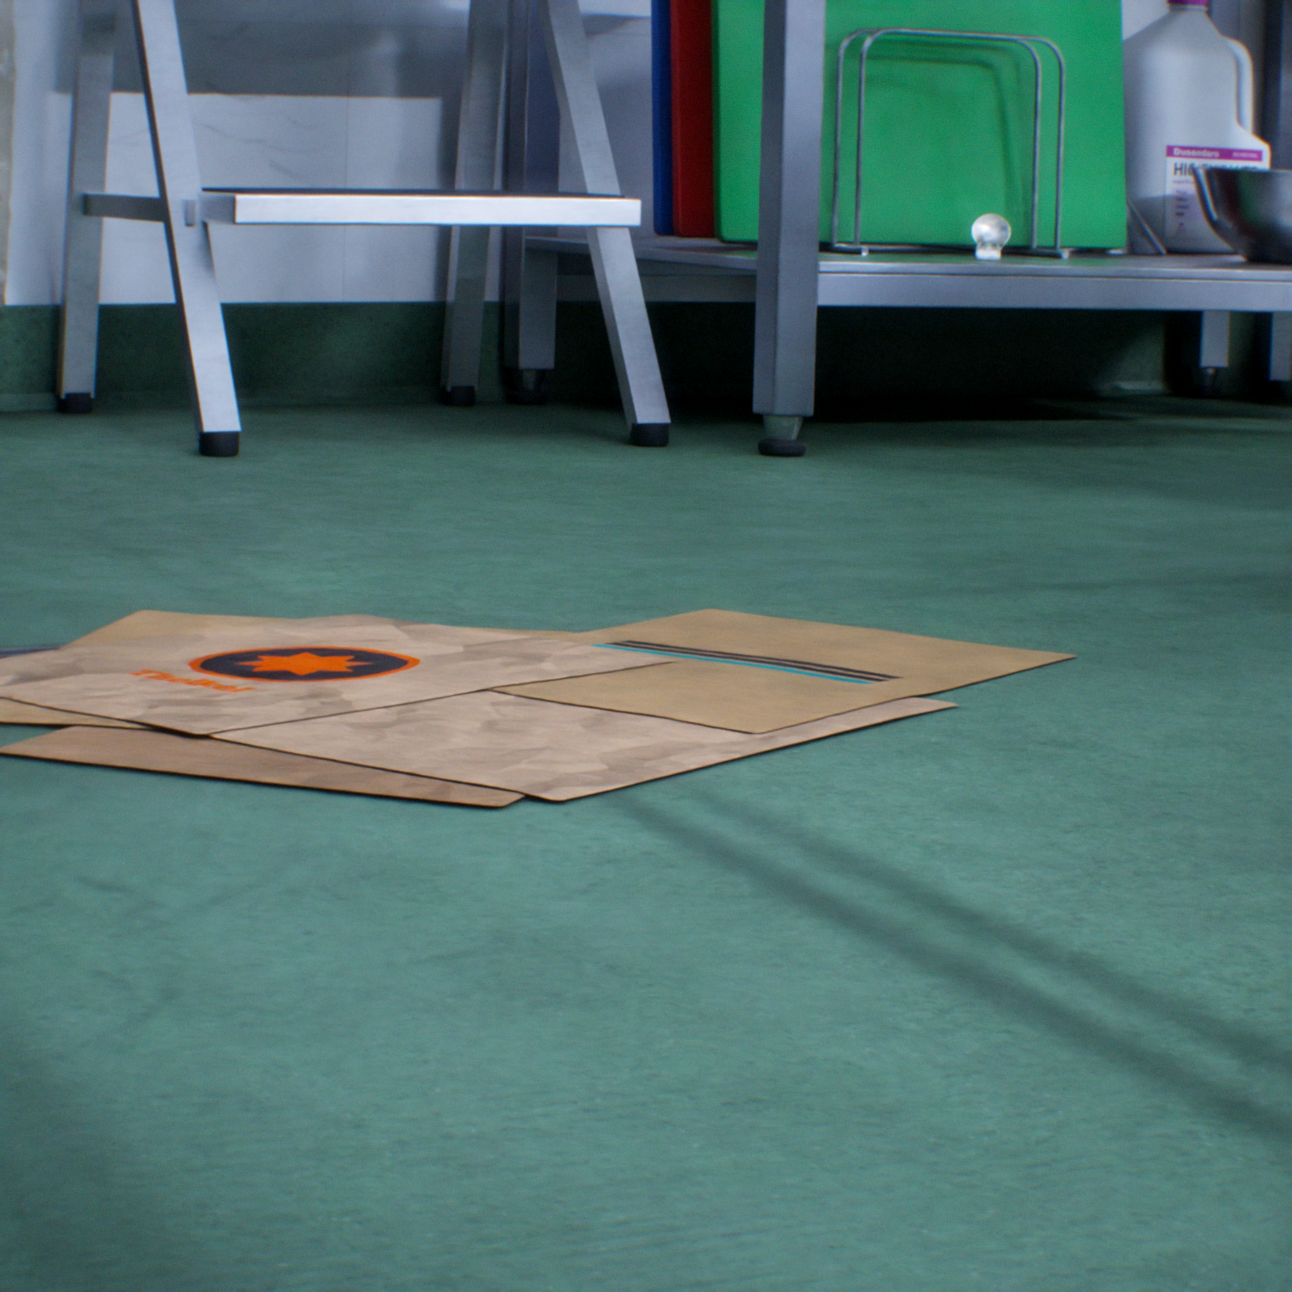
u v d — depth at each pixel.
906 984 1.037
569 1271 0.761
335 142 3.171
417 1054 0.942
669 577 1.993
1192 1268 0.771
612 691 1.550
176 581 1.918
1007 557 2.138
